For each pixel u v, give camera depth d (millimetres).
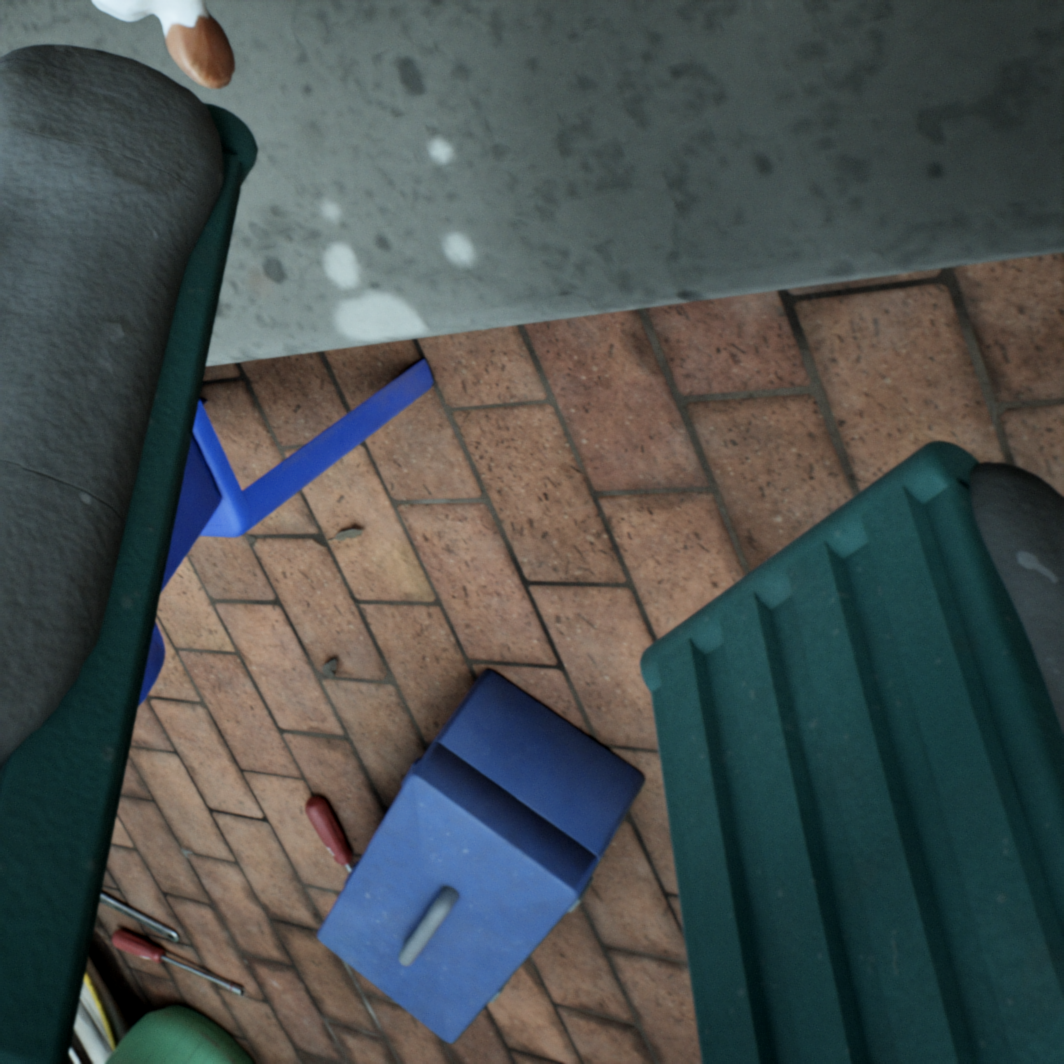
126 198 59
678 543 1325
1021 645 67
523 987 1850
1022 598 69
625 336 1245
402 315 300
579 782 1488
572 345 1284
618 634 1430
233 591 1794
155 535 50
